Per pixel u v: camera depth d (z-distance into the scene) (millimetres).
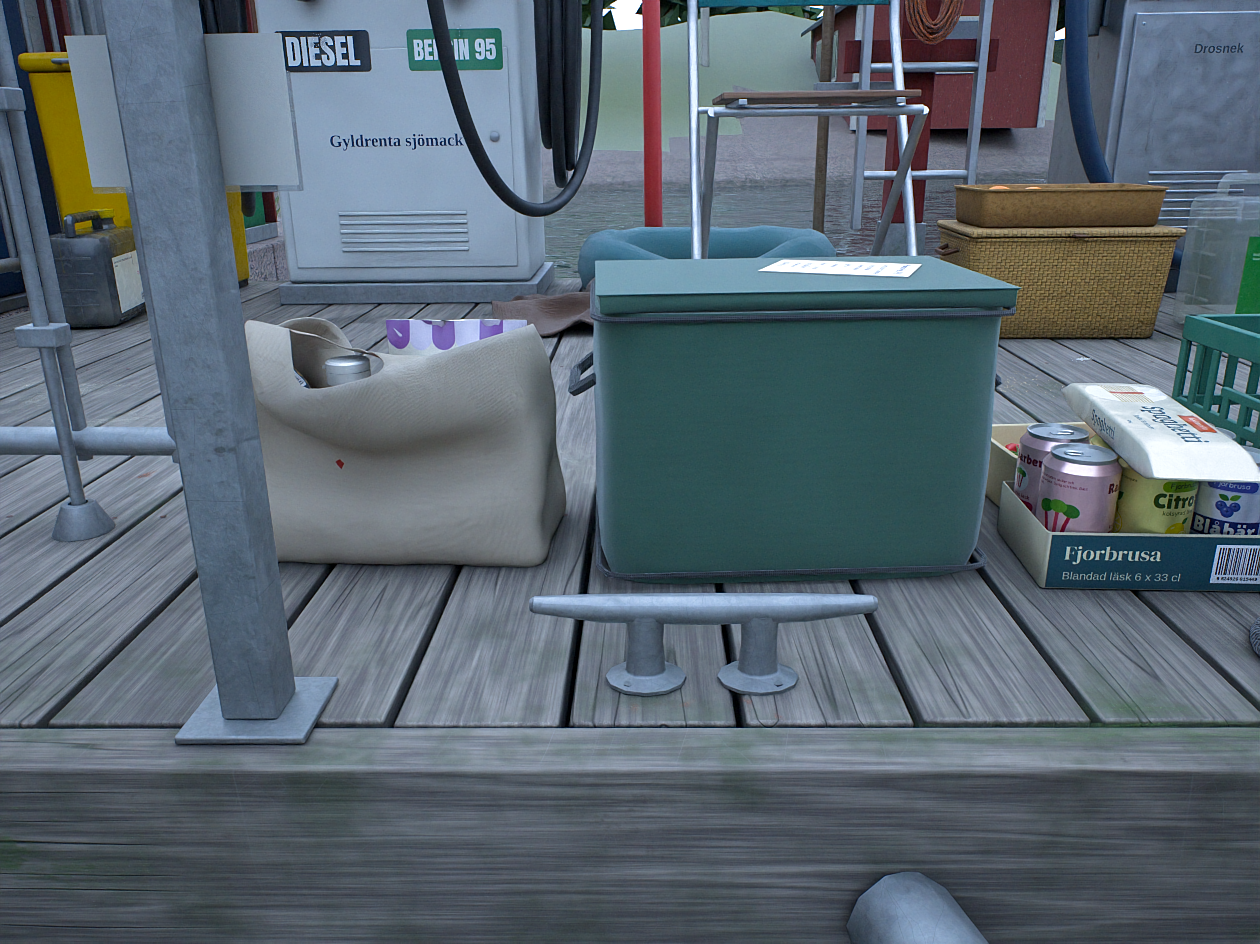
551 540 997
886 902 640
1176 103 2345
